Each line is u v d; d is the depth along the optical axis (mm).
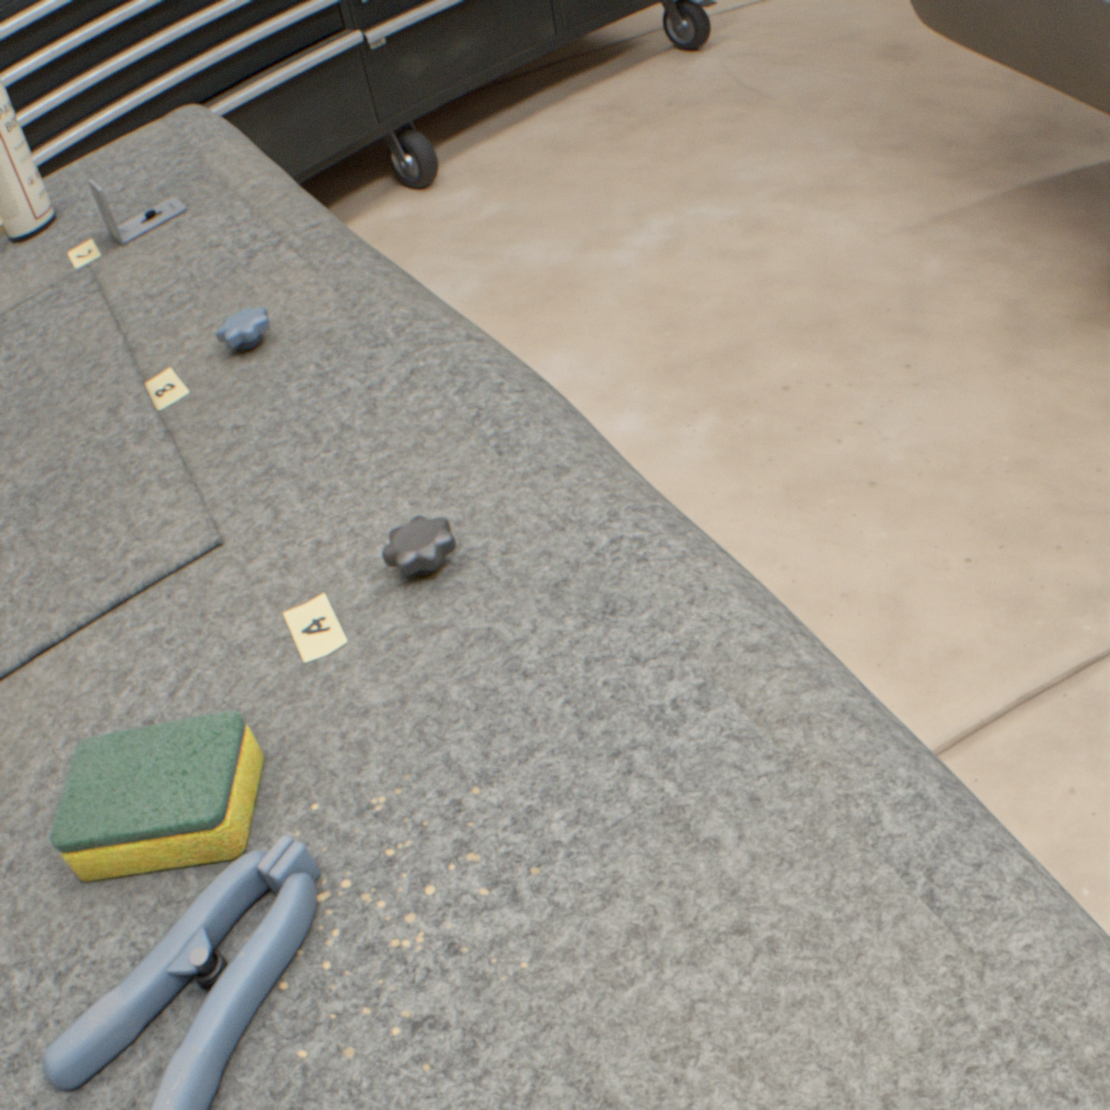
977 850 563
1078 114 2492
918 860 560
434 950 545
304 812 583
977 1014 526
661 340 2053
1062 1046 519
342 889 562
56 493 712
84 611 655
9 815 592
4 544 693
